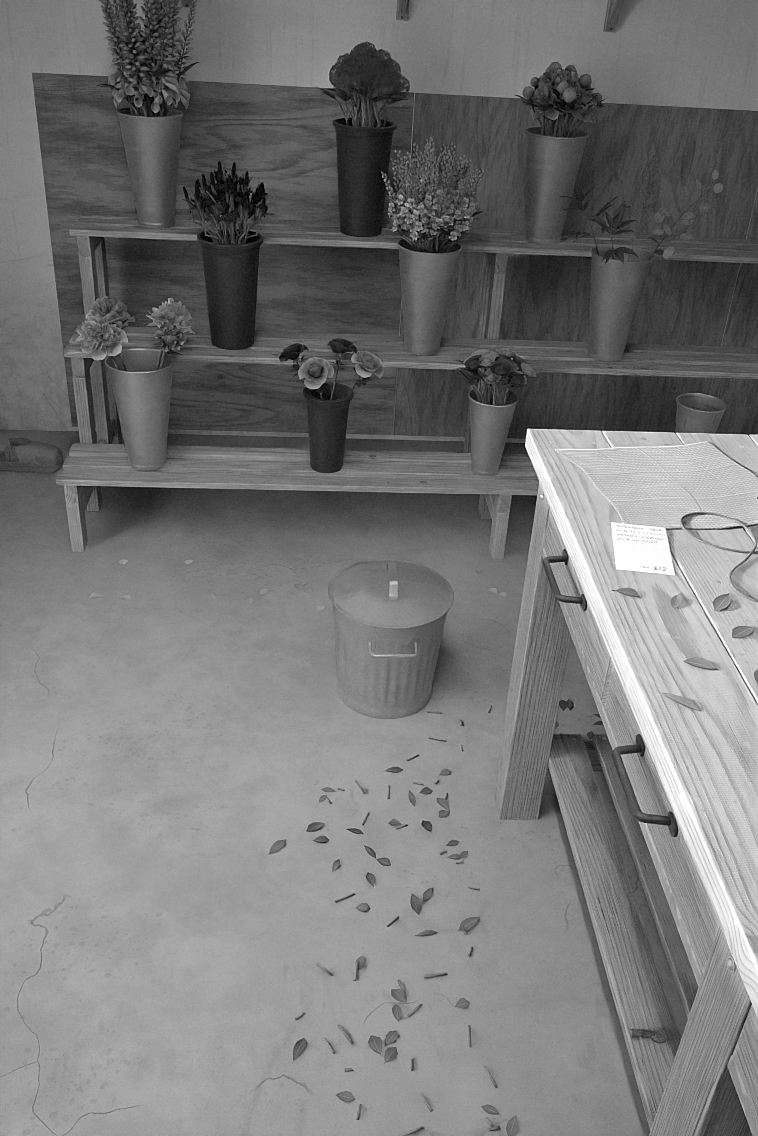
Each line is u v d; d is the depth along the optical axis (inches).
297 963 76.92
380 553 128.52
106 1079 68.42
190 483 120.79
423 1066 70.46
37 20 125.52
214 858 85.11
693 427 124.07
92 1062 69.38
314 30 127.89
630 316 126.62
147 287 143.08
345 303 145.95
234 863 84.77
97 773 92.79
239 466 125.04
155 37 116.94
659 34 130.47
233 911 80.65
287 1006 73.80
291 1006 73.82
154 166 122.53
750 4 129.30
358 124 124.32
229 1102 67.55
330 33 128.17
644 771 52.70
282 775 93.89
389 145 124.31
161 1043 70.83
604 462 71.52
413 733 99.84
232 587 120.06
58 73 128.69
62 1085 67.90
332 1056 70.72
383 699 100.01
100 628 111.70
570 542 63.07
